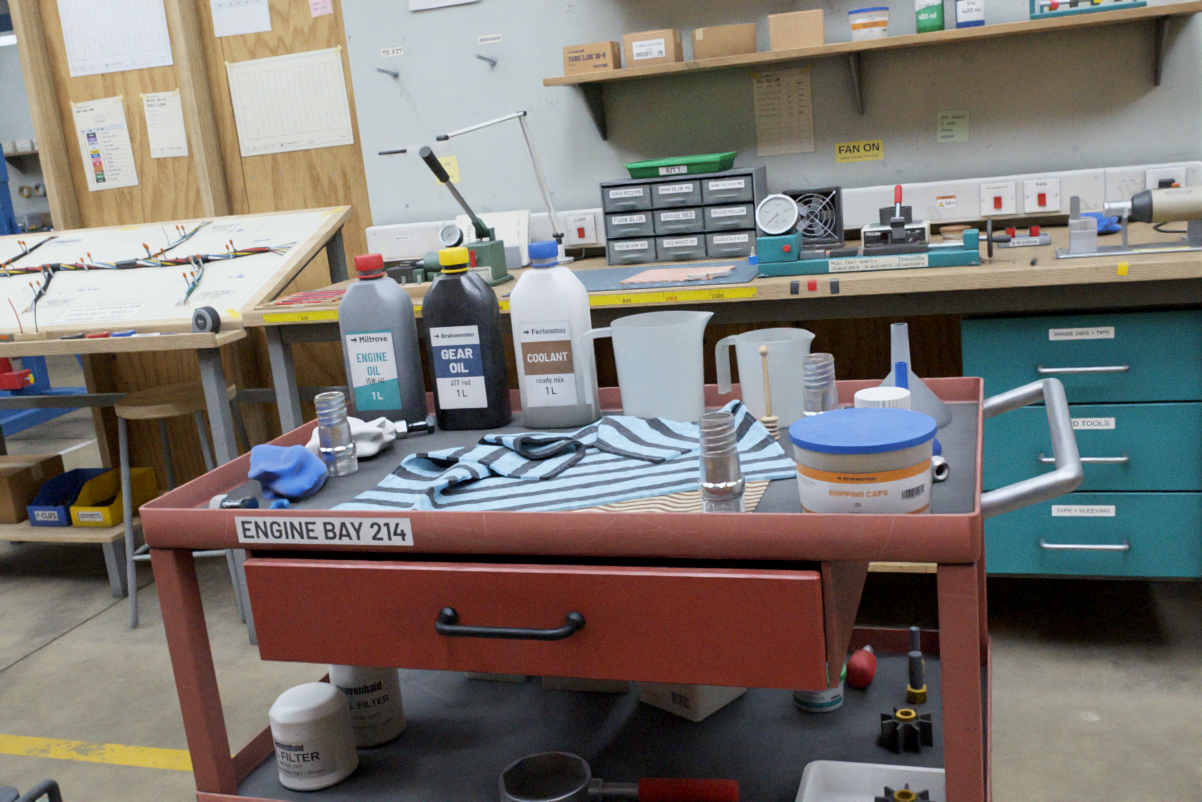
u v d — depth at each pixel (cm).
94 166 408.6
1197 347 229.2
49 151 402.8
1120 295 228.7
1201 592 287.5
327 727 135.1
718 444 110.0
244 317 285.9
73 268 357.3
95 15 393.8
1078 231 236.5
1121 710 238.4
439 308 152.8
